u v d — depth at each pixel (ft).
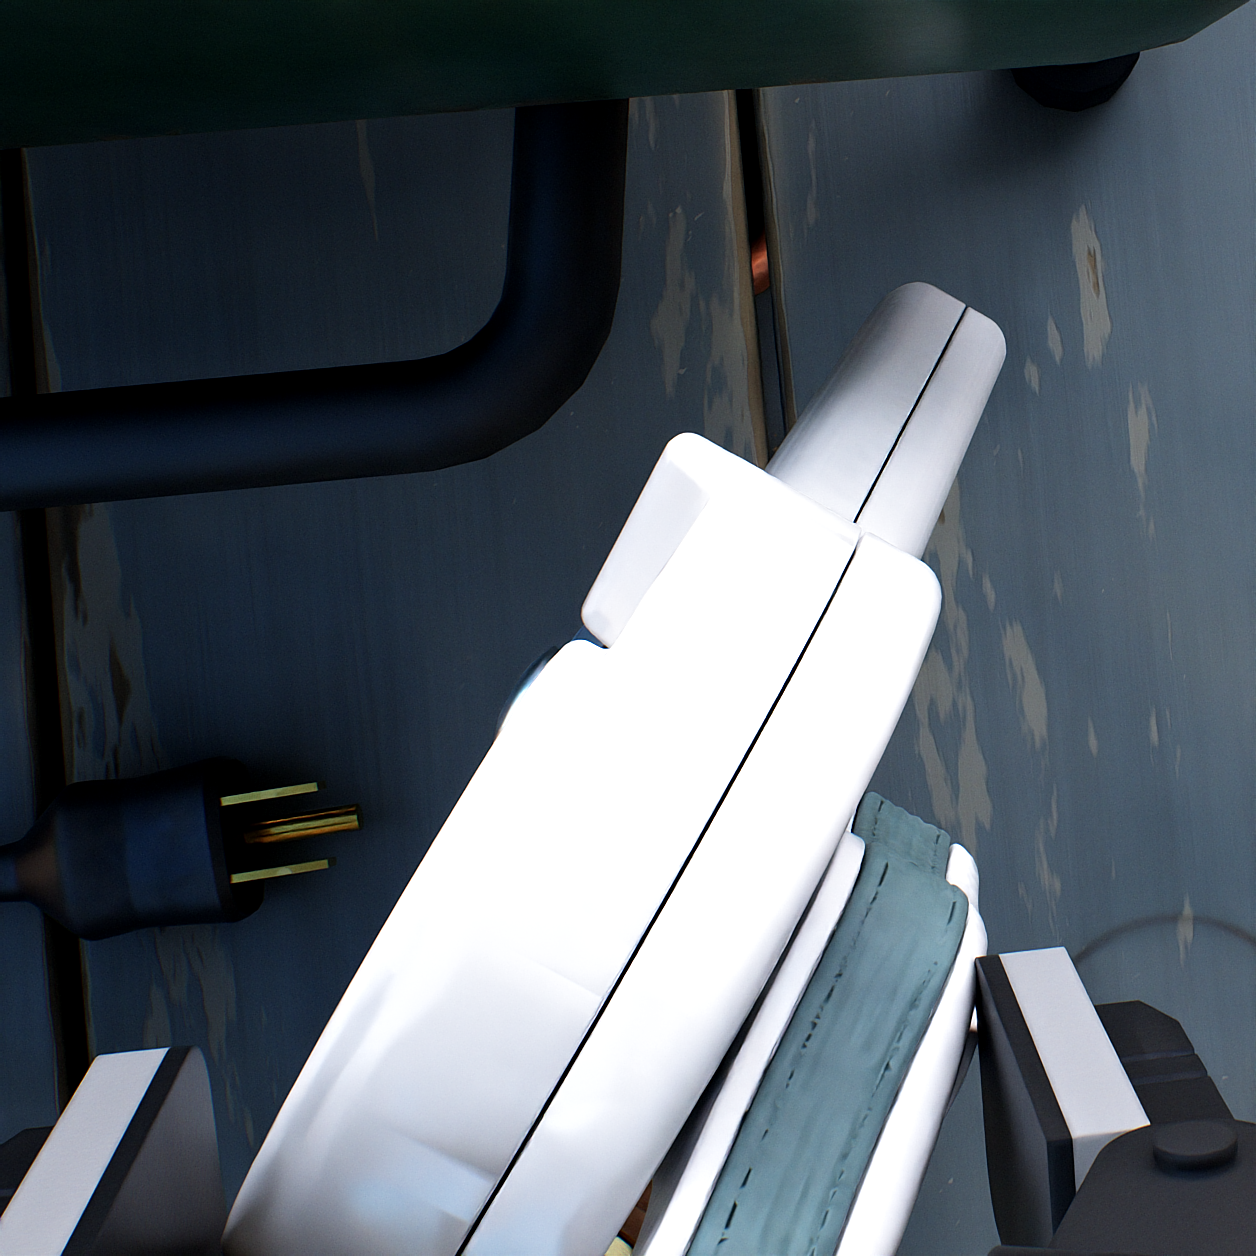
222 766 1.305
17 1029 1.339
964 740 1.417
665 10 0.811
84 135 0.882
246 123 0.892
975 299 1.440
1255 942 1.426
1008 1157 0.558
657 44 0.842
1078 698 1.427
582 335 0.955
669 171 1.423
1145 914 1.420
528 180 0.962
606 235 0.965
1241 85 1.470
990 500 1.431
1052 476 1.436
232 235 1.390
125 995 1.347
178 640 1.367
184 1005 1.350
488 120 1.414
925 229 1.440
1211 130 1.466
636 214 1.419
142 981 1.349
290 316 1.390
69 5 0.755
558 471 1.401
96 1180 0.487
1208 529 1.444
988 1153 0.605
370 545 1.385
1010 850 1.414
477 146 1.411
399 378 0.941
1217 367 1.454
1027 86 1.436
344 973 1.362
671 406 1.412
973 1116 1.398
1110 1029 0.573
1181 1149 0.457
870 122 1.442
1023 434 1.436
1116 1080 0.511
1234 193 1.464
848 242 1.434
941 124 1.446
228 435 0.926
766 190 1.433
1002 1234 0.587
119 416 0.923
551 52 0.837
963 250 1.441
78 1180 0.487
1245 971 1.424
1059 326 1.444
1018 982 0.571
